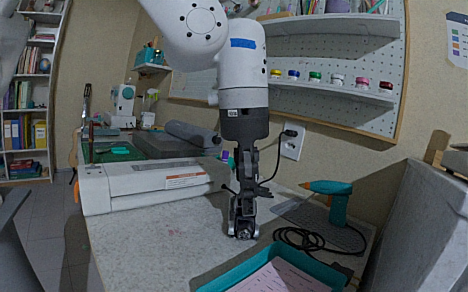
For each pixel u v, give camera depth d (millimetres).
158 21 155
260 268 257
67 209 1220
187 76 975
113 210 299
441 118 303
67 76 1536
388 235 299
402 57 337
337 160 516
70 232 1008
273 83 530
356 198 479
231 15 729
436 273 67
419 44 309
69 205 1278
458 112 266
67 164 1812
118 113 1022
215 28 172
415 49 321
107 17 1599
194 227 331
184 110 1046
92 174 283
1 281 155
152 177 350
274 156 666
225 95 261
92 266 837
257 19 553
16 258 214
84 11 1367
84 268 797
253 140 272
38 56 1106
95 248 213
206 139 699
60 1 1089
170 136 824
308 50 520
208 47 181
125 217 306
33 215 962
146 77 1398
